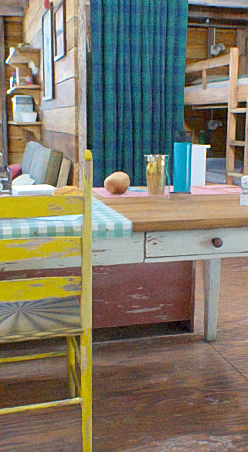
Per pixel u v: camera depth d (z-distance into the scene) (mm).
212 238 1826
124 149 3327
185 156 2249
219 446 1830
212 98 5426
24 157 4347
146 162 2253
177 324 2928
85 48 3128
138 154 3320
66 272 2578
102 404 2098
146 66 3240
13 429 1921
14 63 5537
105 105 3251
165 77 3321
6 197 1484
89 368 1693
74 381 1968
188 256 1817
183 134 2243
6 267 1663
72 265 1717
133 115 3294
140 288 2695
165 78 3322
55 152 3311
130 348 2616
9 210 1493
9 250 1523
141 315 2725
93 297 2639
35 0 4755
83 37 3113
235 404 2104
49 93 4100
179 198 2119
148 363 2456
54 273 2564
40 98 4724
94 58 3167
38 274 2544
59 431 1912
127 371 2376
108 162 3291
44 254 1556
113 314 2684
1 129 6115
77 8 3074
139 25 3183
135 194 2285
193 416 2017
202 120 6719
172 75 3317
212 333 2706
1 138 6135
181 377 2324
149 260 1783
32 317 1738
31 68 4905
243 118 6659
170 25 3246
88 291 1632
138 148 3313
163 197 2211
